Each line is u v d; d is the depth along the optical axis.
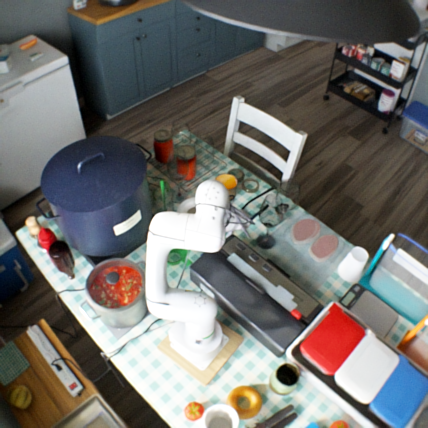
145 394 1.058
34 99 2.156
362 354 1.029
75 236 1.207
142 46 2.780
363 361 1.016
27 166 2.398
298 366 1.042
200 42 3.198
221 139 2.954
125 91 2.941
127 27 2.576
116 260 1.194
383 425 0.985
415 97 3.053
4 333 1.902
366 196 2.608
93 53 2.621
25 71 2.036
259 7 0.416
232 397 1.027
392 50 2.966
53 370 1.343
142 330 1.189
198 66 3.365
